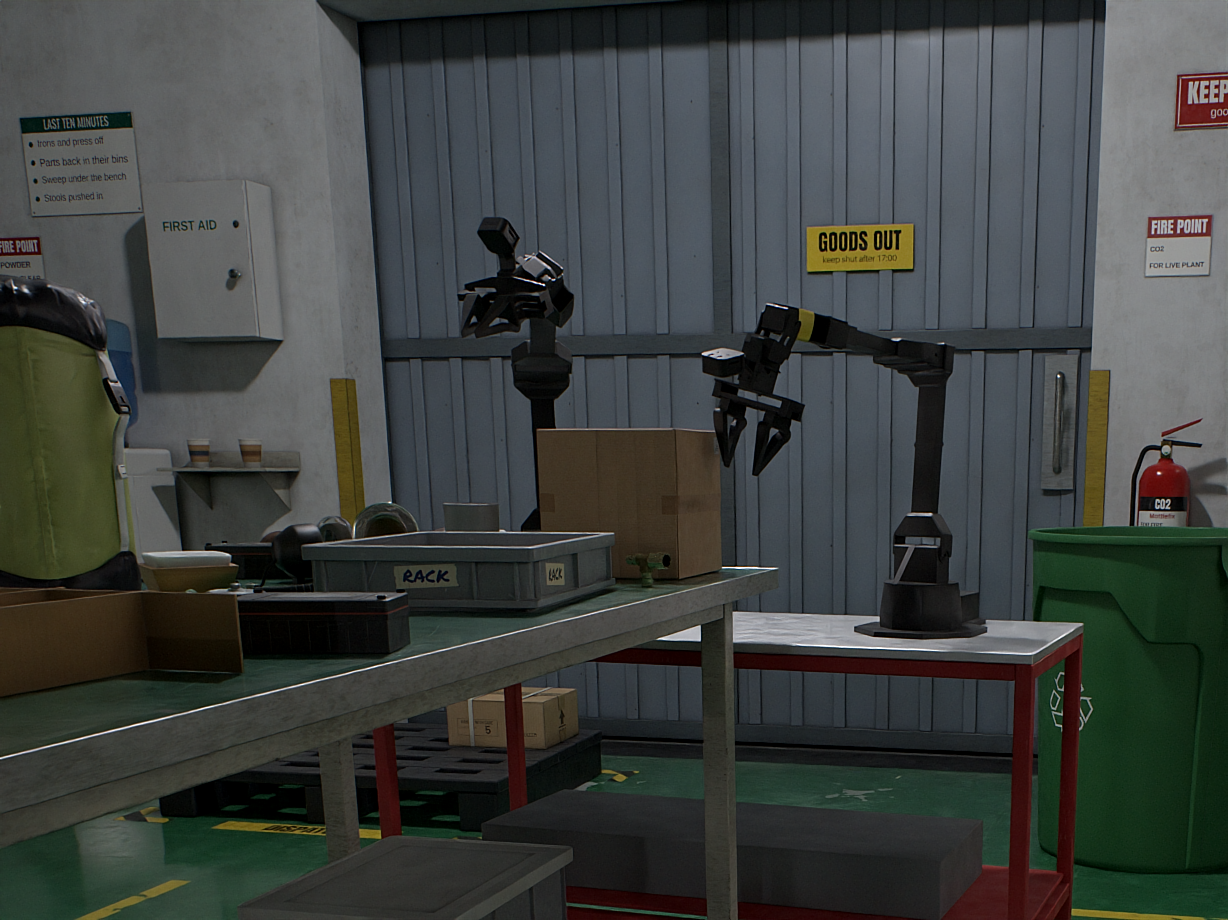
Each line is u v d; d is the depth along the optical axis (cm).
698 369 491.7
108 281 499.7
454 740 439.3
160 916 322.6
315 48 465.1
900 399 479.7
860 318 476.3
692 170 476.5
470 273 500.7
